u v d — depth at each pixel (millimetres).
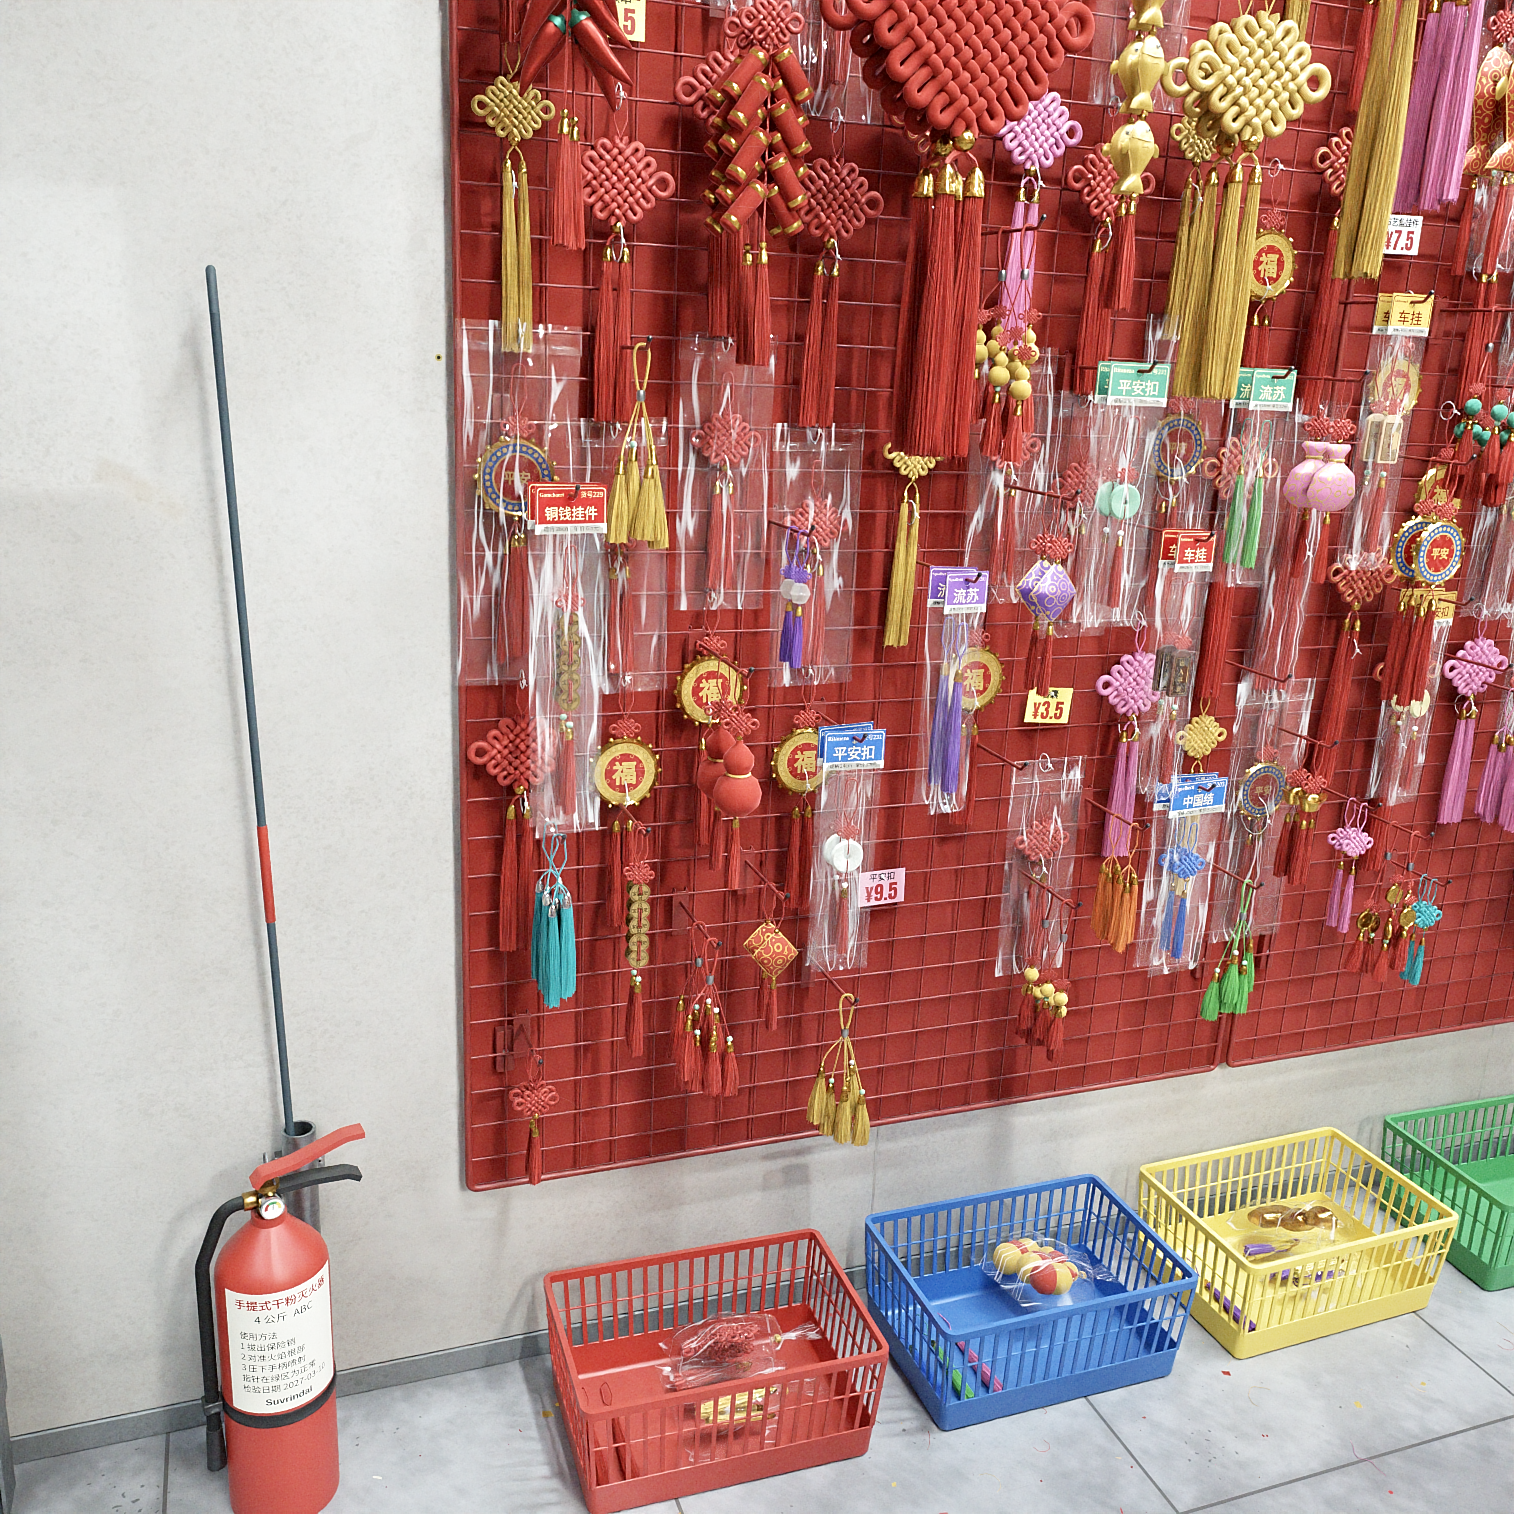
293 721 1619
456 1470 1781
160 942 1638
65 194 1396
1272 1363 2042
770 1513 1739
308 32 1429
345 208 1487
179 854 1617
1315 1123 2414
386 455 1572
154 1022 1662
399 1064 1787
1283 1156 2331
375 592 1610
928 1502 1767
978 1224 2209
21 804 1542
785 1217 2071
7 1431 1695
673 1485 1741
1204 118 1640
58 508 1473
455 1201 1871
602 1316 2007
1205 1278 2220
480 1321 1938
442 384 1572
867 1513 1746
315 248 1488
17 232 1391
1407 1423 1939
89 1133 1672
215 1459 1670
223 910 1653
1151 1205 2242
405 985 1759
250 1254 1602
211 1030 1689
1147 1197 2202
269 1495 1666
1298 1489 1816
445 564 1629
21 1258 1686
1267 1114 2366
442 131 1499
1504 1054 2537
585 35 1326
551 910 1630
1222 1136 2343
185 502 1514
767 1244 1998
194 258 1451
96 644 1523
